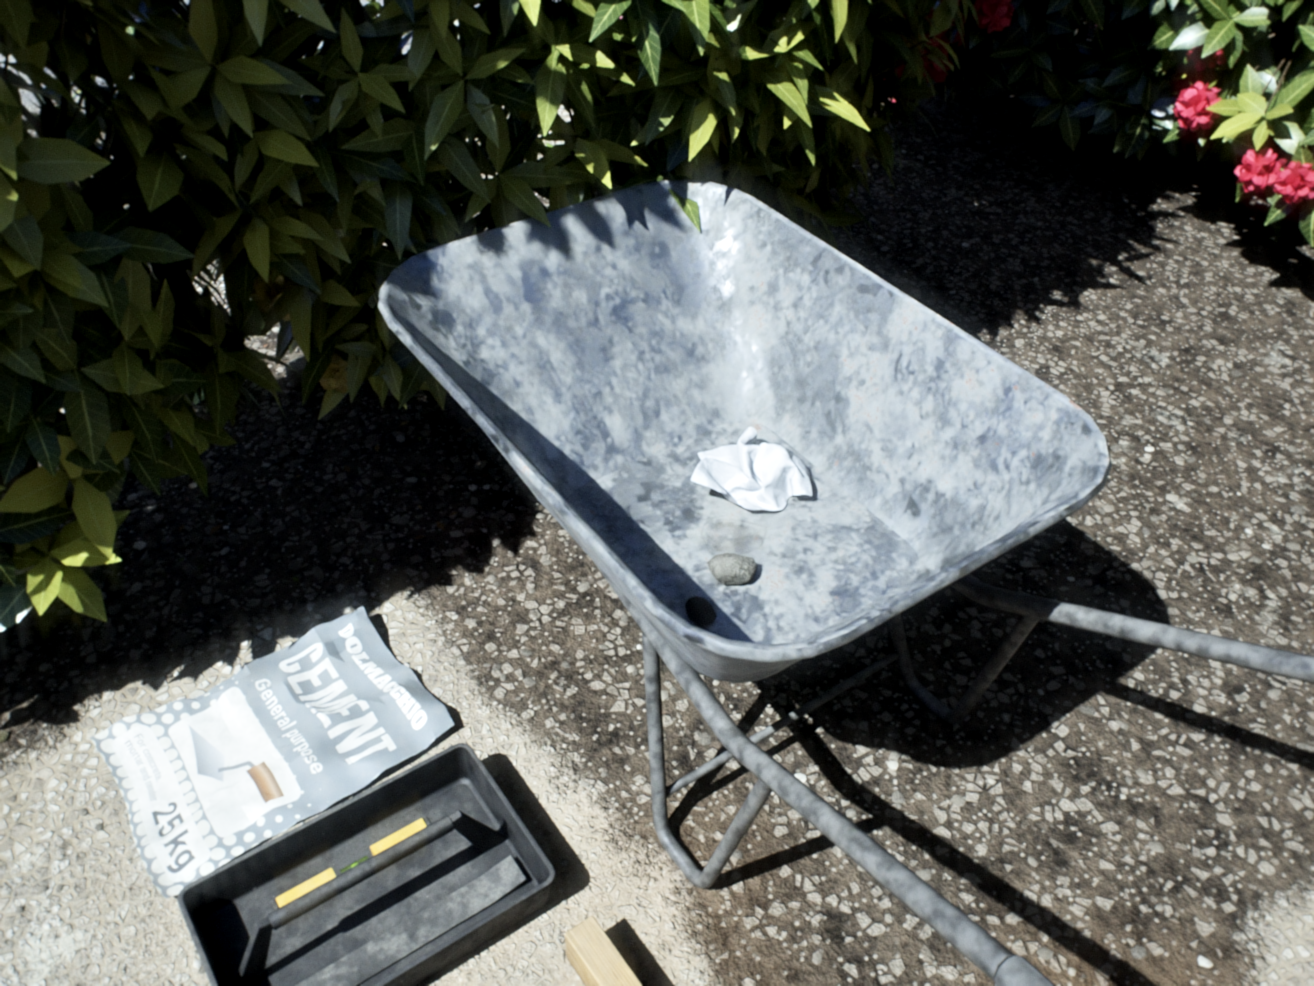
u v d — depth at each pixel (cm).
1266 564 204.5
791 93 176.6
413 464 221.3
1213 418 236.4
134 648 185.6
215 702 175.6
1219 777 170.4
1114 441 230.2
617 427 170.5
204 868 155.7
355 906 152.4
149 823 160.8
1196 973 147.8
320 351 185.3
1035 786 168.7
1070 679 184.0
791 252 172.5
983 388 148.8
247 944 148.2
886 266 279.8
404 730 172.4
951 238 291.3
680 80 169.7
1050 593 198.2
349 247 178.9
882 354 160.9
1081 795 167.7
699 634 110.8
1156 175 320.0
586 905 153.5
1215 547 207.5
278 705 175.7
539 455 164.2
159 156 146.1
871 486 163.4
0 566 150.6
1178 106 266.4
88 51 142.3
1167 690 182.6
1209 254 287.3
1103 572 202.3
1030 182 315.5
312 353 193.1
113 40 139.3
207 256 158.3
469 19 156.3
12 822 161.5
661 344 176.4
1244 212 304.4
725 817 163.9
